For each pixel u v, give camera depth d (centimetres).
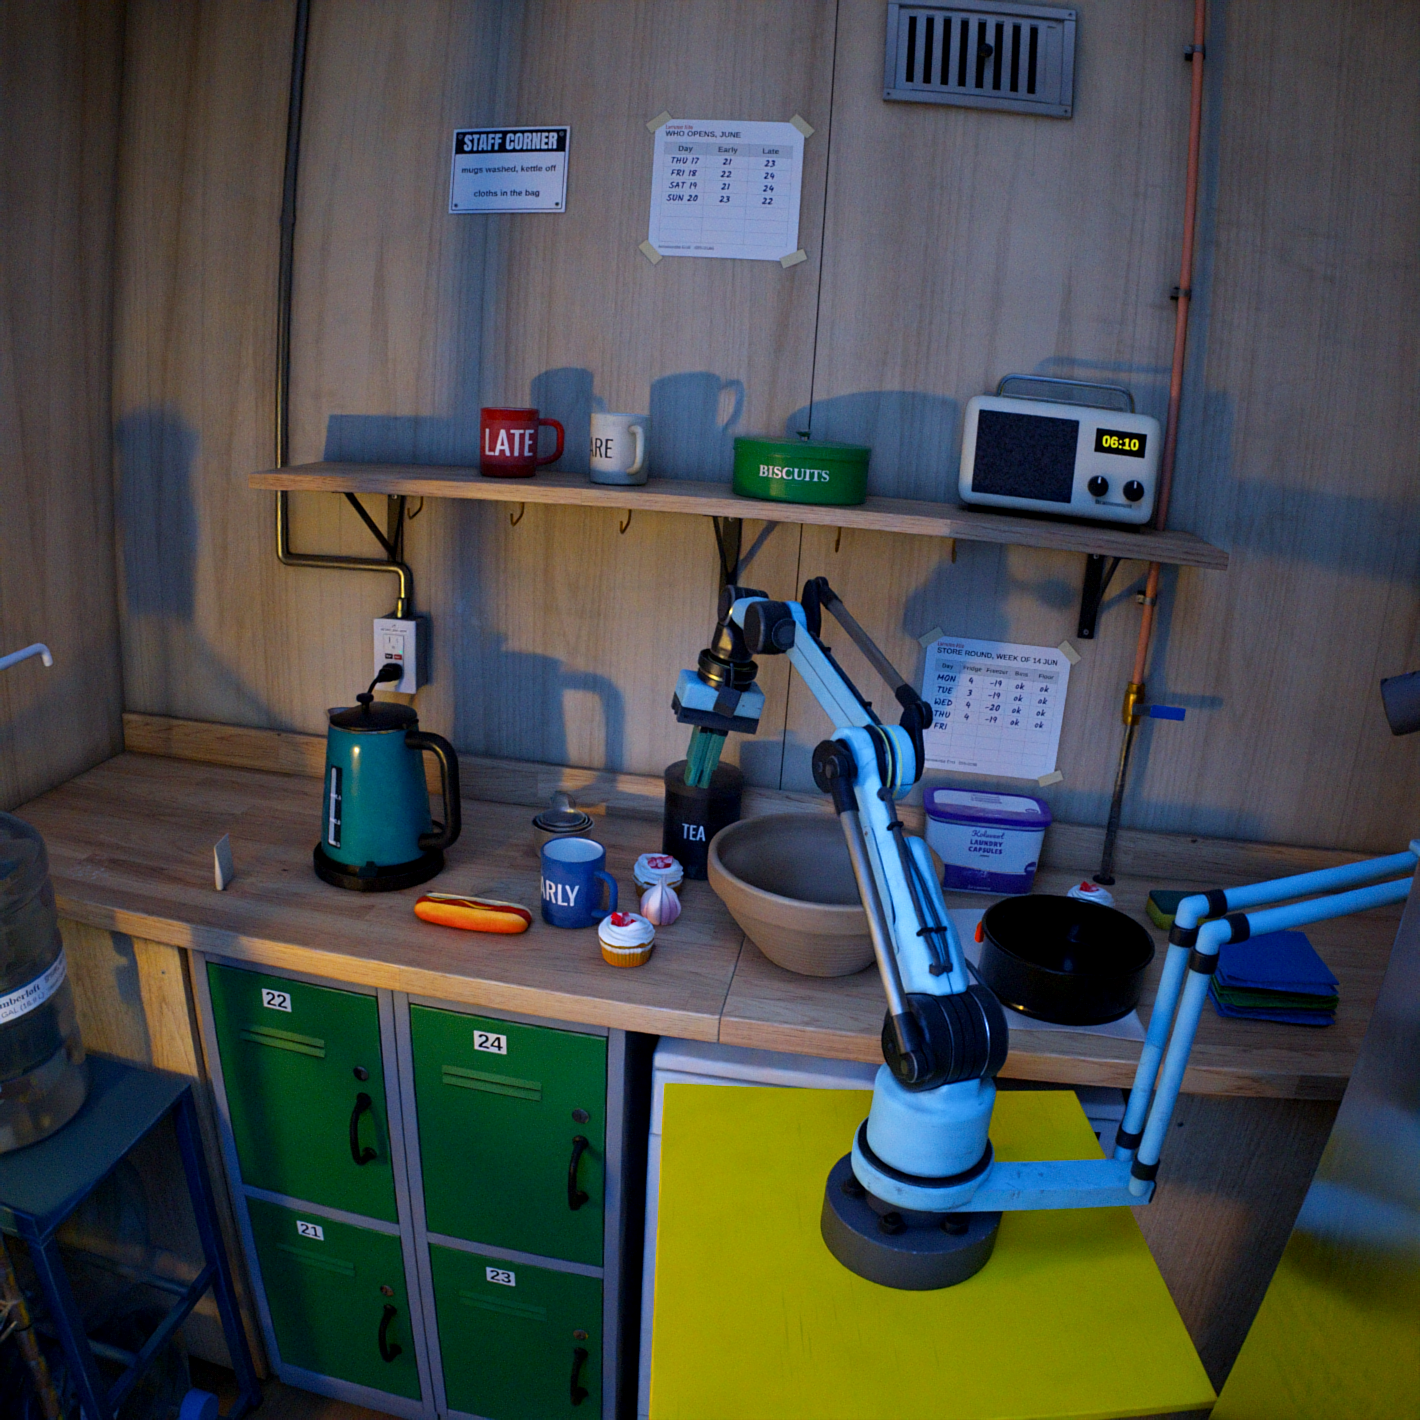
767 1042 122.7
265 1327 156.8
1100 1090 128.1
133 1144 124.8
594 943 136.9
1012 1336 82.6
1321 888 85.6
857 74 140.6
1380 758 155.7
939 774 167.9
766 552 162.5
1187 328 143.5
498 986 126.2
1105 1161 91.8
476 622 172.6
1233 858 162.1
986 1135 89.3
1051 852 166.5
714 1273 89.2
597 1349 145.1
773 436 157.5
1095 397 148.6
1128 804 164.4
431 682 176.7
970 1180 87.7
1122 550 132.9
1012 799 160.4
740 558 163.3
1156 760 161.8
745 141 145.6
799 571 162.5
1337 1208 57.2
